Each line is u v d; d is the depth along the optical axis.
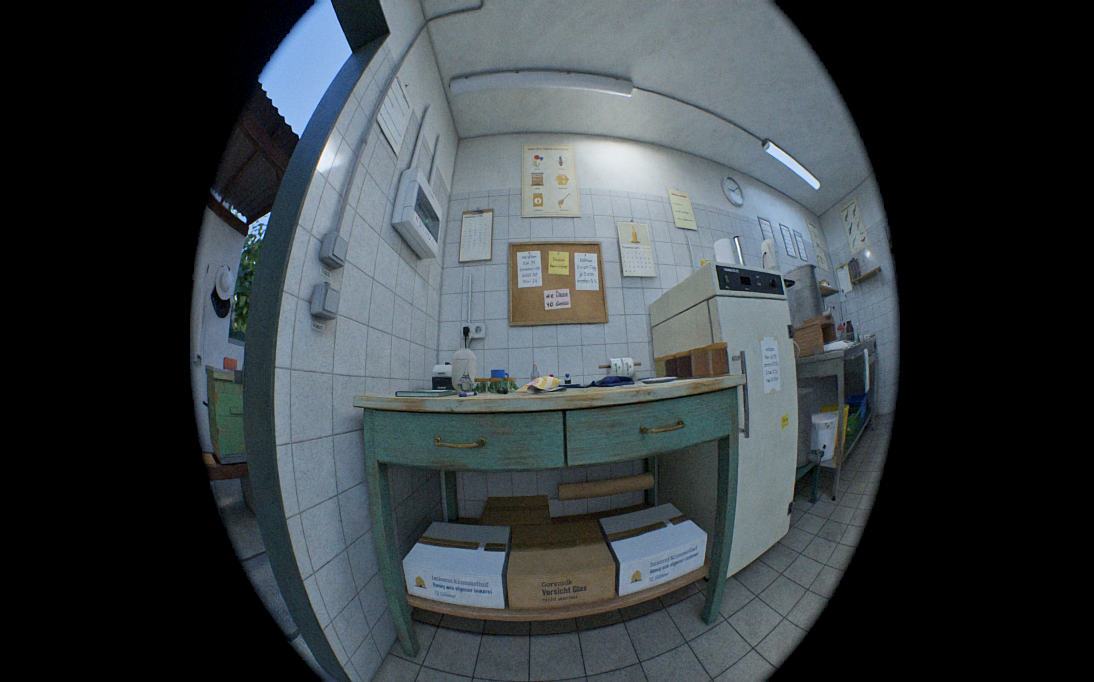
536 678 0.431
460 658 0.476
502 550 0.698
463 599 0.553
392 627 0.478
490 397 0.591
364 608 0.394
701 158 1.609
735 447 0.577
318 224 0.417
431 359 1.184
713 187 1.563
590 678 0.416
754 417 0.701
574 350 1.309
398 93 0.665
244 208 0.977
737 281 0.778
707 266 0.798
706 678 0.263
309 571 0.258
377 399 0.537
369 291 0.671
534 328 1.318
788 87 0.662
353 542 0.455
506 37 0.888
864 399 0.792
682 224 1.467
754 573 0.579
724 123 1.236
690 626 0.503
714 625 0.454
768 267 1.075
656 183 1.520
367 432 0.544
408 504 0.811
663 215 1.477
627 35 0.852
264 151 0.571
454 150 1.450
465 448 0.542
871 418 0.714
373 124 0.549
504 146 1.511
